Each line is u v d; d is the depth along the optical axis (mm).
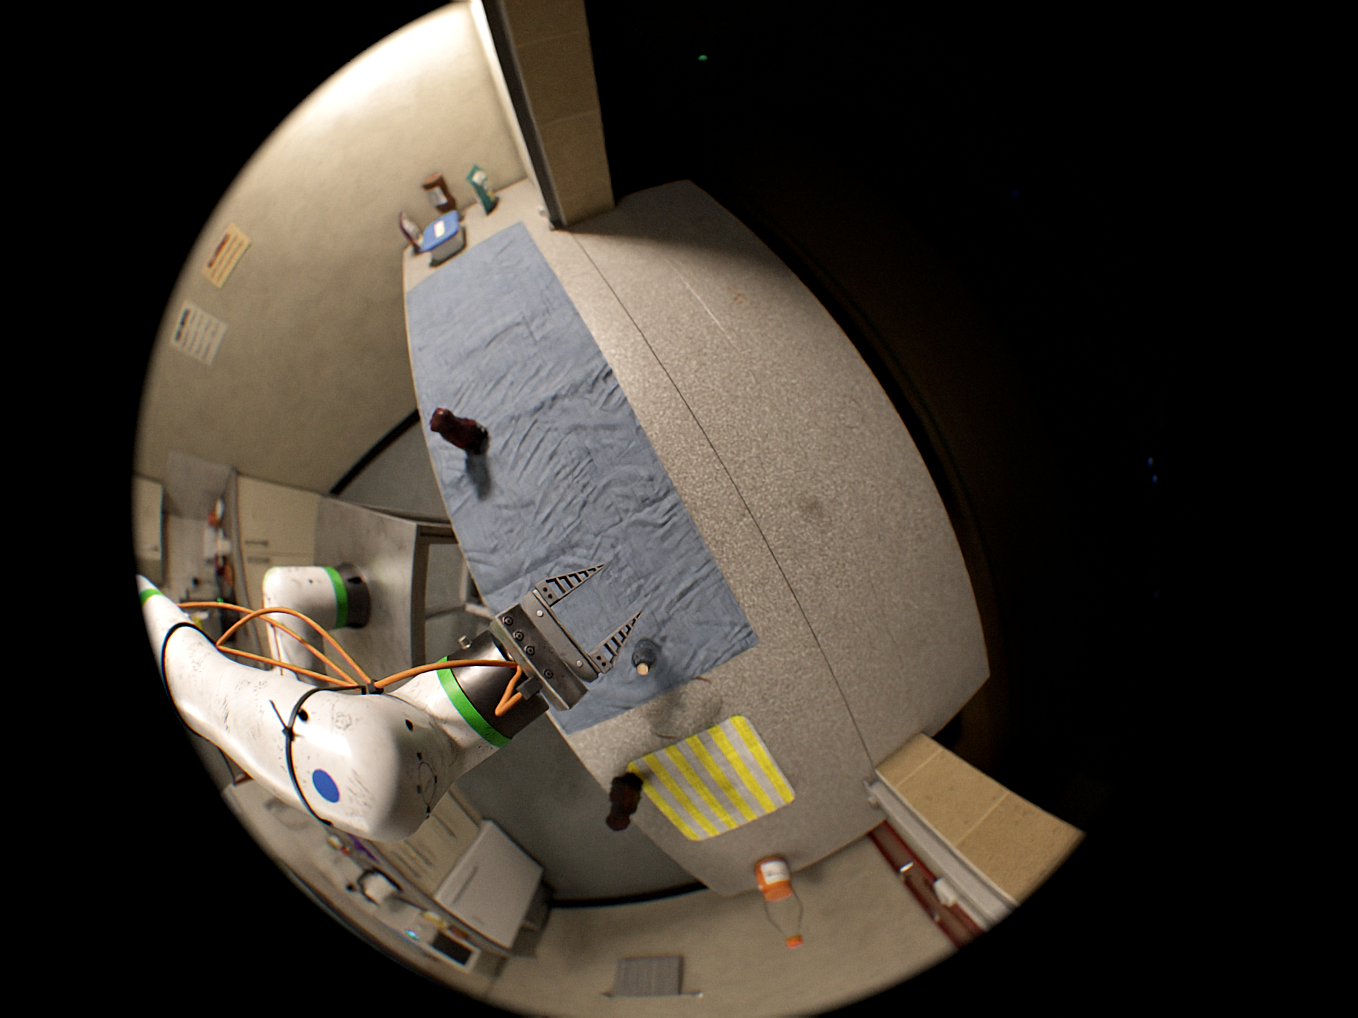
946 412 1538
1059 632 1298
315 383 802
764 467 559
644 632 521
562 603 527
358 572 496
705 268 619
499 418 569
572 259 627
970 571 1407
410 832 75
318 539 516
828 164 1923
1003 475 1486
